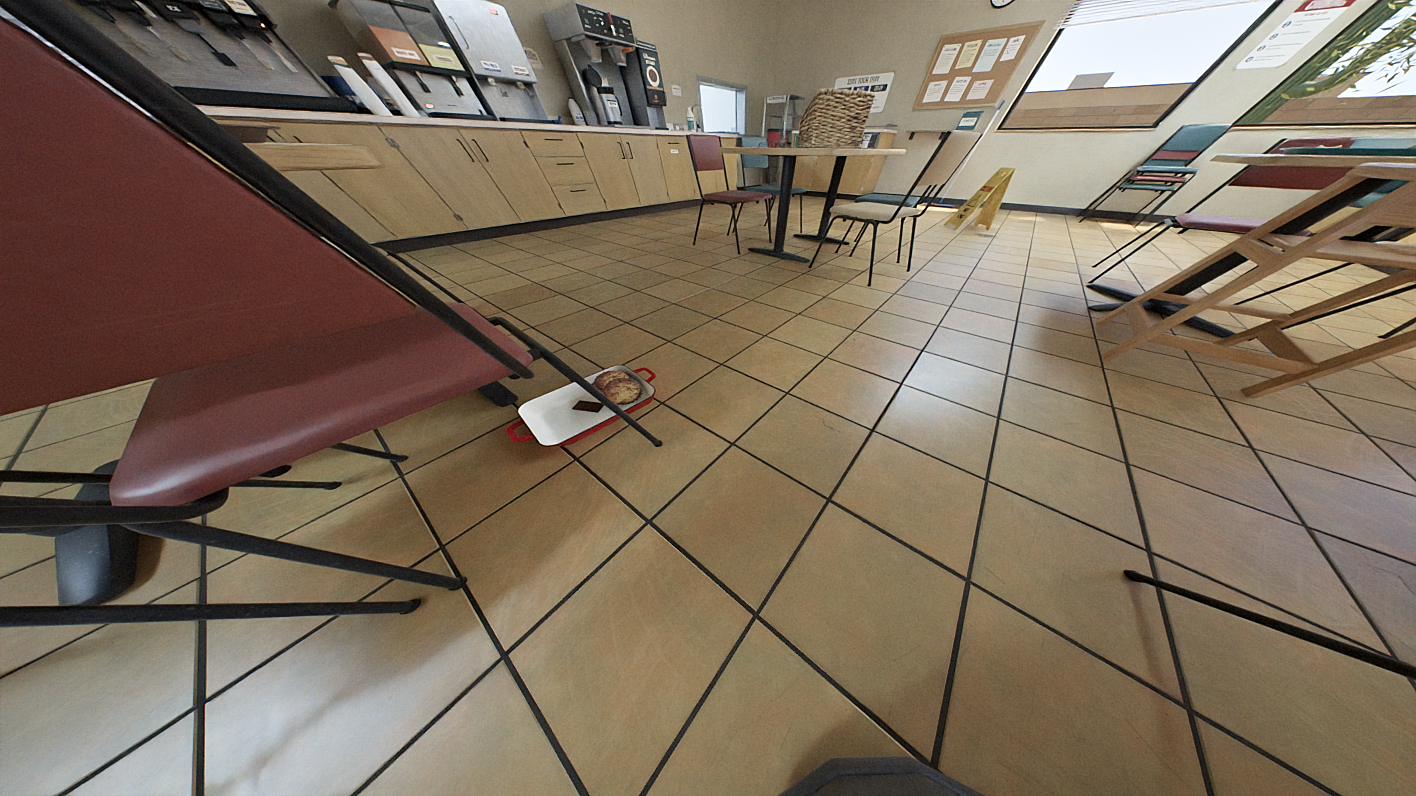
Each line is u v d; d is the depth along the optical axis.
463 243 2.261
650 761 0.368
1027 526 0.602
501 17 1.850
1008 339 1.197
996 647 0.455
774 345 1.142
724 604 0.495
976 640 0.462
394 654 0.442
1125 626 0.477
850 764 0.328
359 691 0.412
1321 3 2.065
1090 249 2.307
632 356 1.073
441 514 0.610
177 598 0.493
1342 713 0.405
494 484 0.664
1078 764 0.369
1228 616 0.489
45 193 0.135
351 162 0.384
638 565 0.539
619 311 1.363
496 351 0.364
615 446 0.752
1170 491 0.668
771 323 1.285
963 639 0.462
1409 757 0.376
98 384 0.183
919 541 0.577
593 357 1.065
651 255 2.063
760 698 0.411
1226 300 1.536
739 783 0.356
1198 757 0.375
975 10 2.847
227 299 0.193
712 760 0.369
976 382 0.973
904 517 0.614
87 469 0.684
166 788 0.349
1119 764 0.370
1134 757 0.374
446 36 1.794
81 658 0.435
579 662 0.437
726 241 2.389
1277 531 0.600
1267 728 0.394
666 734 0.385
